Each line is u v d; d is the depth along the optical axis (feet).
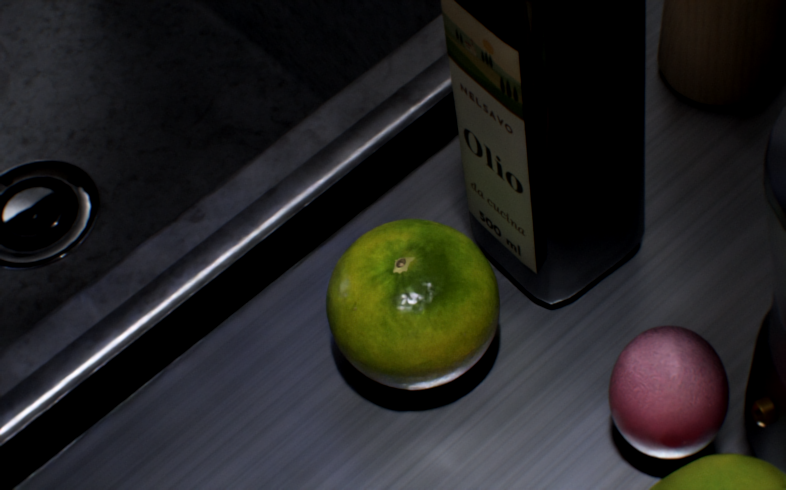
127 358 2.338
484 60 1.924
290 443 2.193
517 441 2.155
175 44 3.903
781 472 1.904
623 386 2.008
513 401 2.189
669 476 1.918
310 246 2.495
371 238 2.148
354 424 2.198
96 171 3.711
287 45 3.730
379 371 2.113
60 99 3.847
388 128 2.476
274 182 2.448
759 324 2.212
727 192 2.339
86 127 3.789
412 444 2.171
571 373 2.203
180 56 3.879
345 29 3.439
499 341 2.244
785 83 2.438
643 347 1.993
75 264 3.571
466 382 2.214
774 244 1.749
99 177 3.700
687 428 1.996
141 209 3.635
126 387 2.378
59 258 3.580
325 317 2.300
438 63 2.538
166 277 2.368
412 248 2.113
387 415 2.200
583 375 2.199
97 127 3.785
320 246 2.371
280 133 3.711
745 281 2.252
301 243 2.473
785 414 1.960
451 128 2.575
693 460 2.110
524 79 1.881
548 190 2.041
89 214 3.638
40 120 3.818
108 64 3.892
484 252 2.330
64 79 3.881
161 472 2.191
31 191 3.687
